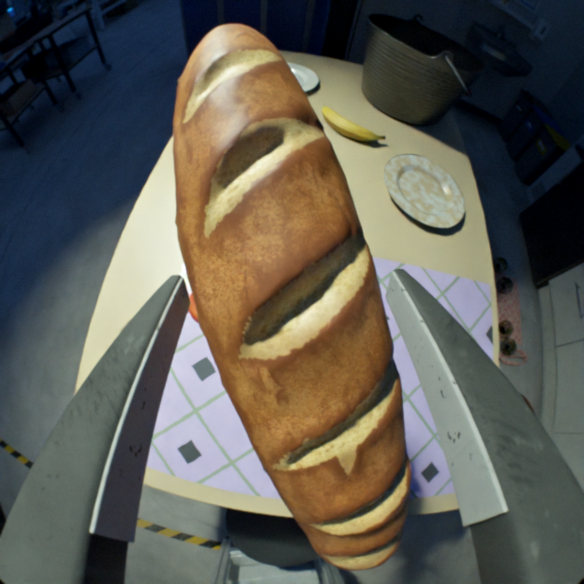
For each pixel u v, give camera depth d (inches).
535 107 54.20
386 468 3.67
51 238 47.75
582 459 25.69
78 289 44.80
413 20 19.89
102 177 54.02
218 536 32.94
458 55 20.35
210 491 12.81
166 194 19.02
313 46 53.29
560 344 41.77
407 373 16.08
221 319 3.54
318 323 3.32
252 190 3.27
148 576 27.29
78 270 46.06
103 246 48.24
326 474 3.48
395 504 3.73
